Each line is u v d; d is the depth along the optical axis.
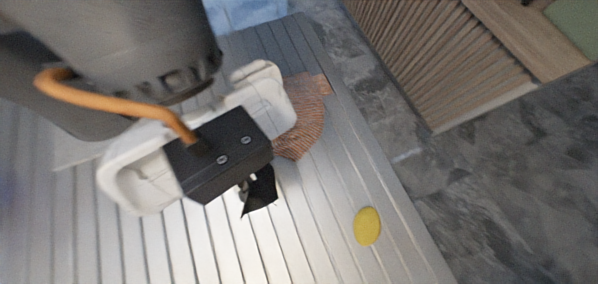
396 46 1.315
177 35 0.126
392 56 1.398
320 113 0.582
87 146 0.534
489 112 1.468
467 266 1.125
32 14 0.098
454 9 0.922
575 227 1.204
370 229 0.461
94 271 0.446
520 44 0.737
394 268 0.457
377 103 1.480
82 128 0.489
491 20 0.779
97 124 0.496
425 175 1.300
